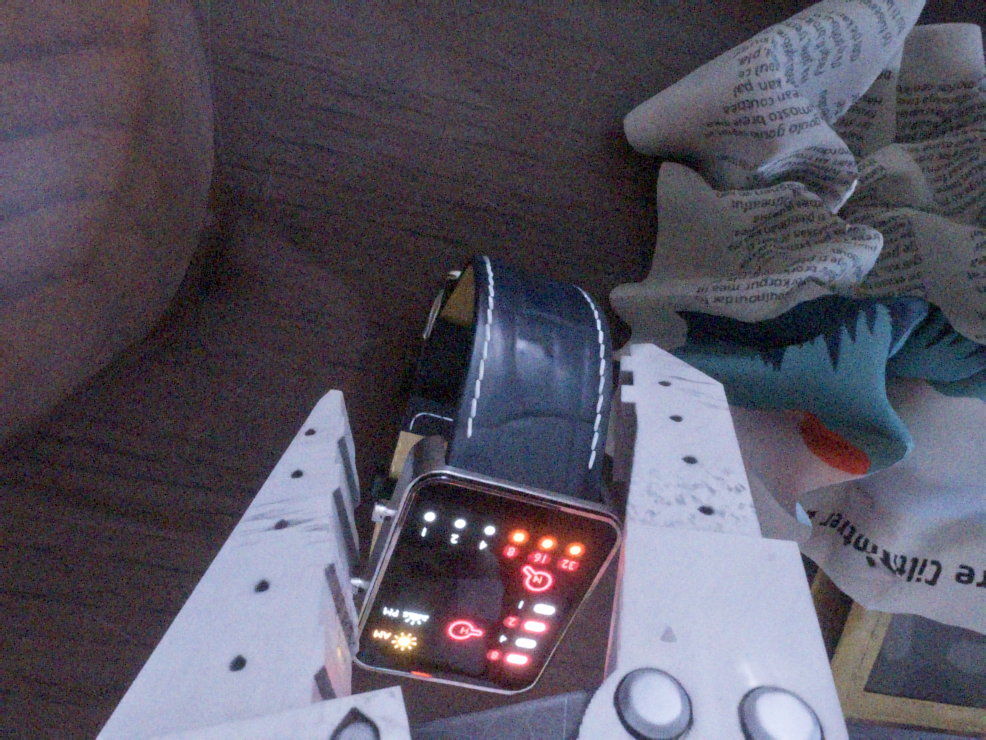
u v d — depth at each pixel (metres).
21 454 0.140
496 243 0.157
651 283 0.150
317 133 0.147
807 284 0.131
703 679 0.054
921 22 0.176
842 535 0.169
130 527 0.145
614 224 0.163
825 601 0.177
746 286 0.131
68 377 0.063
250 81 0.143
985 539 0.160
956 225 0.150
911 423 0.156
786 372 0.124
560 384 0.096
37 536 0.141
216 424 0.147
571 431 0.095
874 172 0.156
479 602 0.096
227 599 0.075
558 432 0.094
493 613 0.098
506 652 0.102
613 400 0.157
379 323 0.153
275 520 0.086
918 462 0.152
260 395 0.149
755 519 0.080
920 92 0.168
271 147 0.145
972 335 0.151
